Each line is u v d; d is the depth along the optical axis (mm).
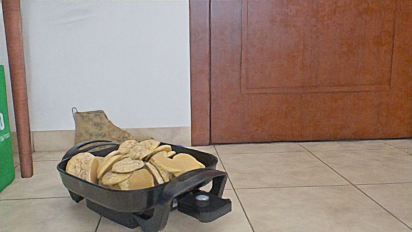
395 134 1572
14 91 1119
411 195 1017
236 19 1430
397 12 1478
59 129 1442
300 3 1442
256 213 914
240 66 1463
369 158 1335
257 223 865
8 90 1400
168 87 1451
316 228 842
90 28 1387
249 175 1170
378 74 1519
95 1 1372
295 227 847
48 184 1116
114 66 1418
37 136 1432
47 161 1331
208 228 843
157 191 784
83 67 1409
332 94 1517
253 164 1274
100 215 913
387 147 1469
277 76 1484
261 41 1453
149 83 1441
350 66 1503
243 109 1495
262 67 1472
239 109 1493
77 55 1400
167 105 1463
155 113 1464
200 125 1480
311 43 1473
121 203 768
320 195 1019
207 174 797
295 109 1514
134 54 1417
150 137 1395
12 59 1102
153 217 777
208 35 1429
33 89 1407
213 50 1443
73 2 1366
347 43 1486
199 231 830
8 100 1406
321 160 1317
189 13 1401
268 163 1283
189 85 1457
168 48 1425
